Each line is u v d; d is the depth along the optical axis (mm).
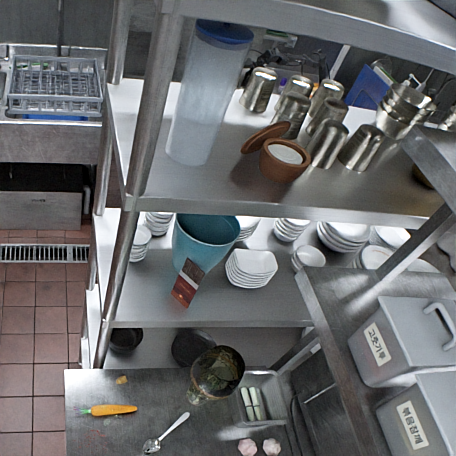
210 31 492
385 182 732
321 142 691
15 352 2131
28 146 1960
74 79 2177
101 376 1166
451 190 423
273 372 1110
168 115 769
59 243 2578
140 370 1188
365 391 610
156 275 1063
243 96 815
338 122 686
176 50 429
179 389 1166
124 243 722
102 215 1169
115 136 717
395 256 706
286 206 656
